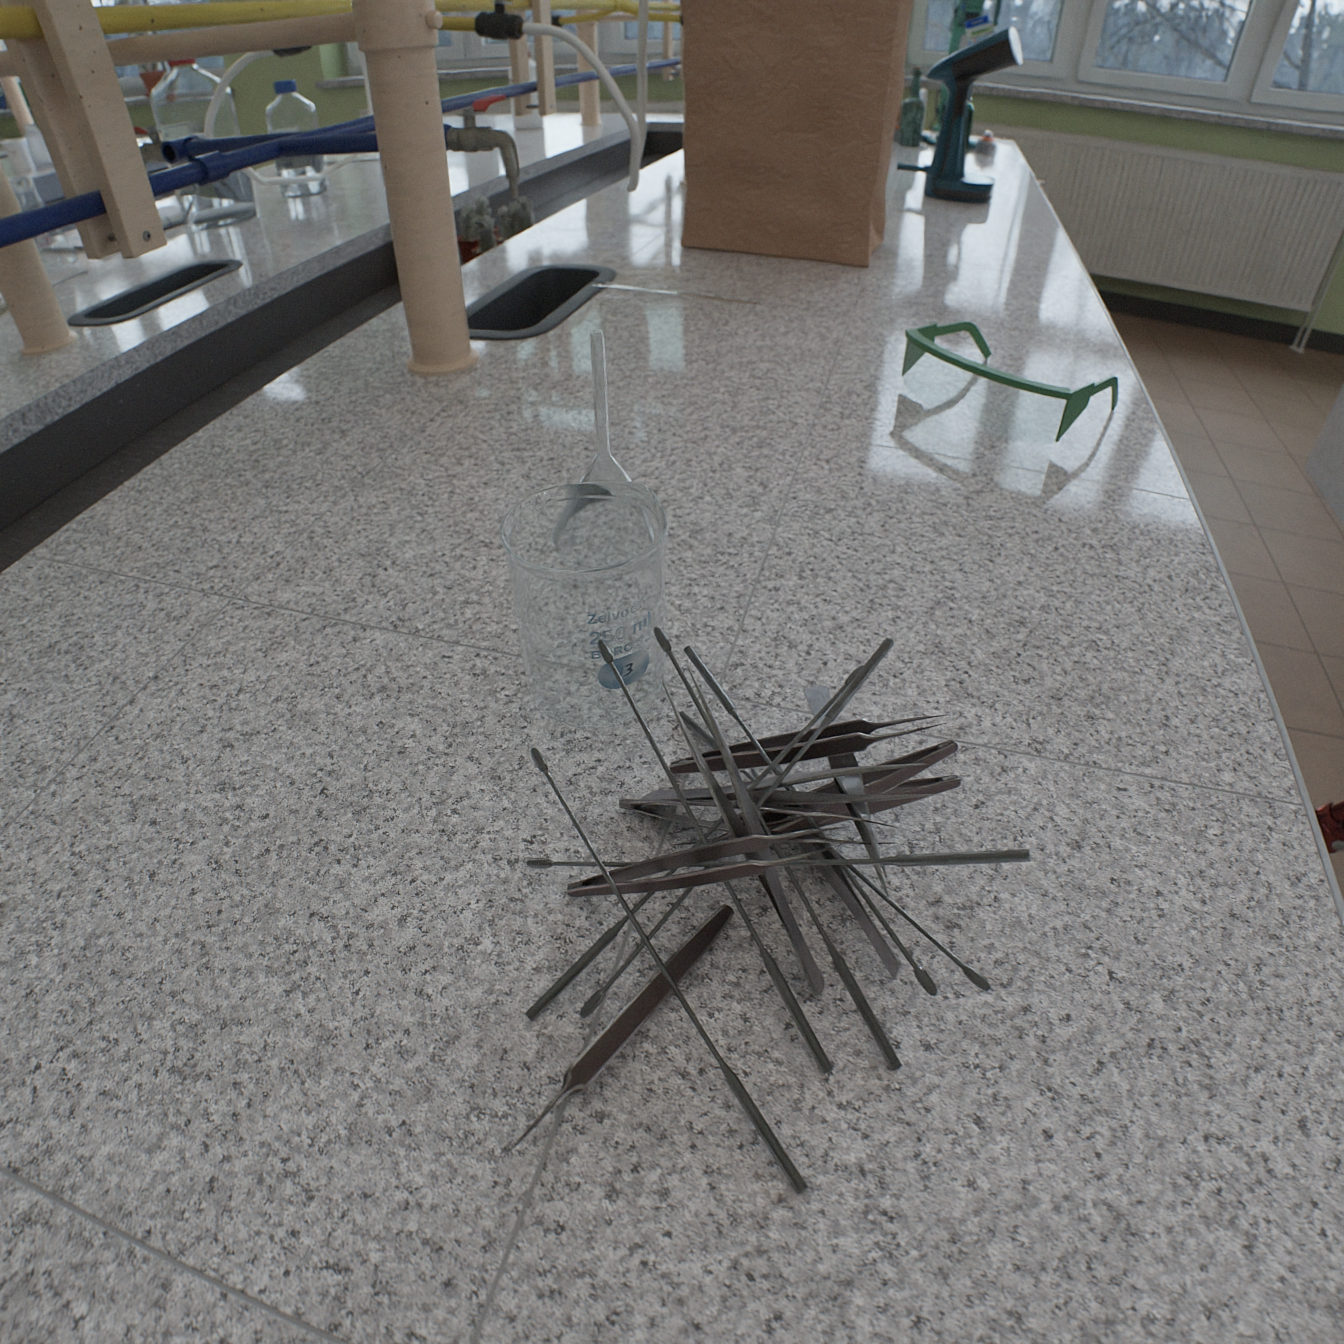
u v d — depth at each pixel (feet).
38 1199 0.742
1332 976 0.934
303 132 2.772
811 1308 0.698
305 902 1.047
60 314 2.804
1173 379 9.974
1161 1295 0.687
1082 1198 0.762
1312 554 6.855
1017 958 0.985
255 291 3.306
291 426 2.150
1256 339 11.540
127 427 2.825
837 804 1.061
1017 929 1.017
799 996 0.957
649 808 1.154
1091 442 2.077
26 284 2.639
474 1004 0.947
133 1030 0.894
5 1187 0.749
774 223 3.285
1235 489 7.741
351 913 1.037
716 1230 0.756
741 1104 0.831
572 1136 0.830
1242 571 6.618
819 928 0.944
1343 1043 0.867
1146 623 1.495
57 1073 0.845
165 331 2.892
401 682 1.375
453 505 1.809
